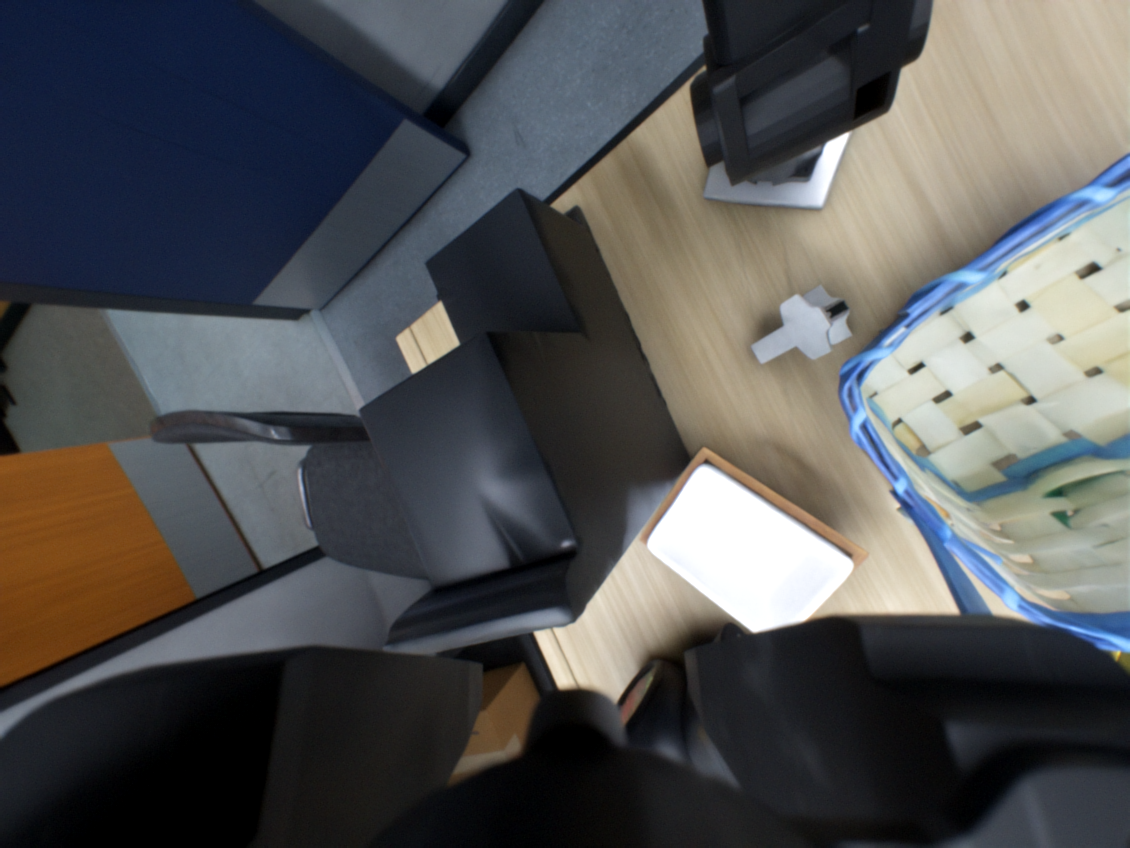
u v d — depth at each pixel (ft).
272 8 3.392
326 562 4.927
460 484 0.631
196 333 7.618
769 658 0.268
